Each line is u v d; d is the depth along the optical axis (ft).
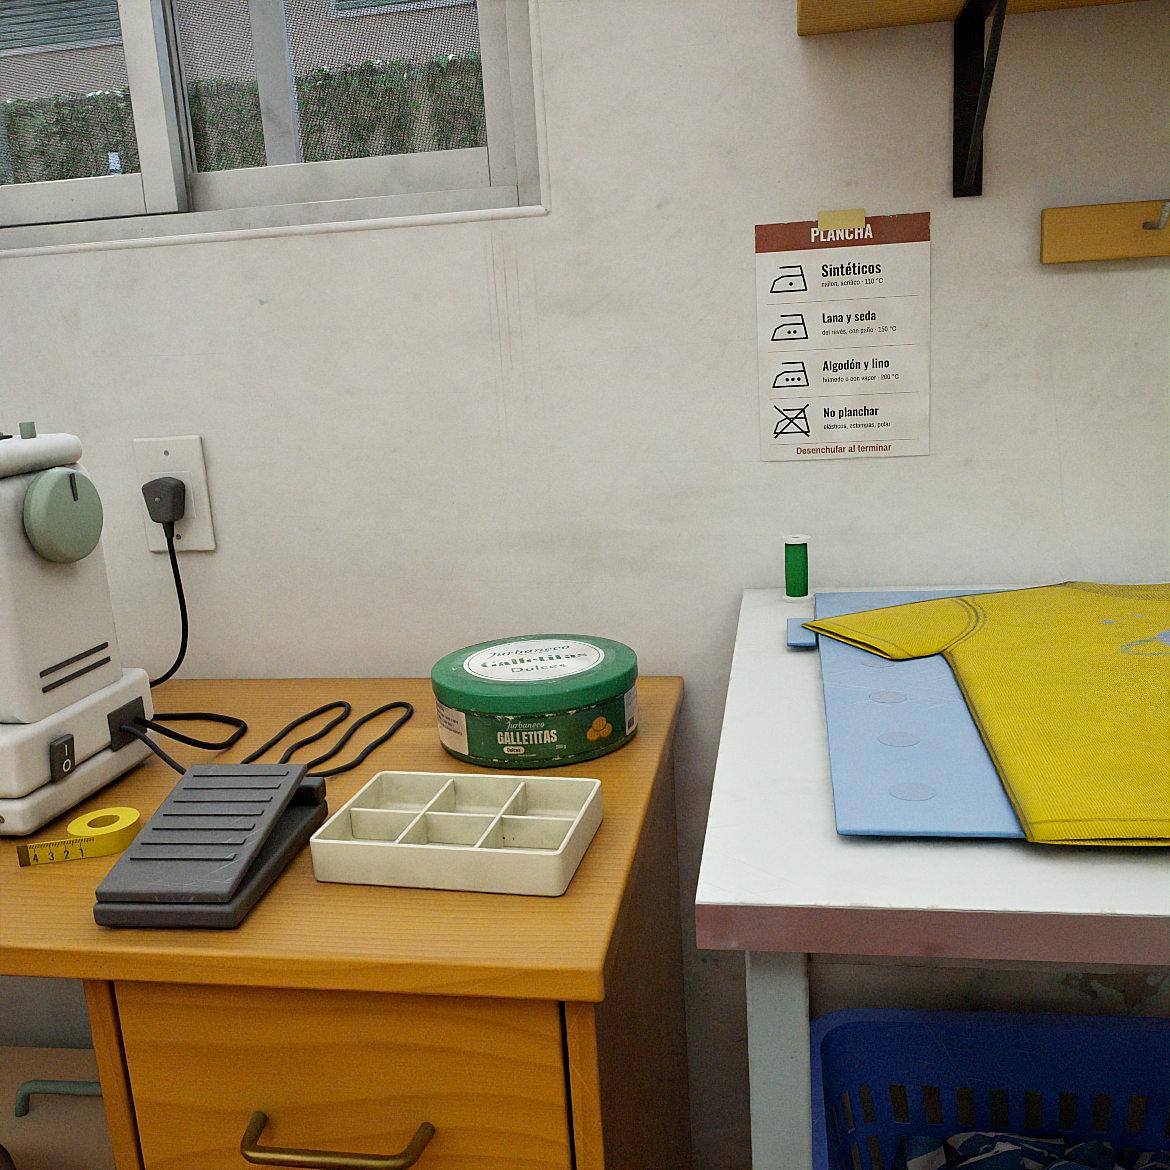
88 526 2.821
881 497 3.455
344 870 2.402
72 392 3.821
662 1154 3.176
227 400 3.735
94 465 3.868
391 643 3.834
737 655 2.889
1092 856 1.755
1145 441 3.294
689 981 3.934
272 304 3.636
